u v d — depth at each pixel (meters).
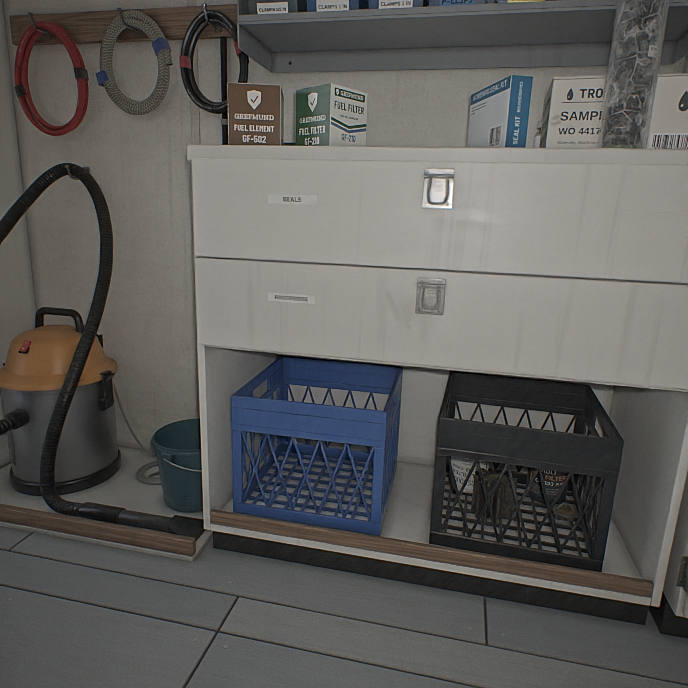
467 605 1.037
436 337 0.906
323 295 0.934
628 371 0.850
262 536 1.098
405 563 1.038
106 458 1.436
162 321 1.509
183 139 1.374
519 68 1.168
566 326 0.855
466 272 0.875
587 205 0.809
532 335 0.870
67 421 1.327
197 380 1.527
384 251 0.893
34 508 1.292
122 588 1.050
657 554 0.934
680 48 1.061
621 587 0.952
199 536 1.204
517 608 1.033
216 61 1.310
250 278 0.957
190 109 1.351
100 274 1.352
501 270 0.858
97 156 1.438
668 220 0.789
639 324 0.831
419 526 1.137
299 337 0.962
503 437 0.988
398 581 1.098
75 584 1.057
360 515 1.168
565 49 1.135
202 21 1.247
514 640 0.955
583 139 0.904
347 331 0.939
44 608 0.992
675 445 0.899
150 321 1.517
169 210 1.427
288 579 1.092
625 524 1.108
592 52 1.125
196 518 1.233
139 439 1.620
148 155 1.405
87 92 1.372
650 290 0.816
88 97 1.405
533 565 0.980
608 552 1.071
